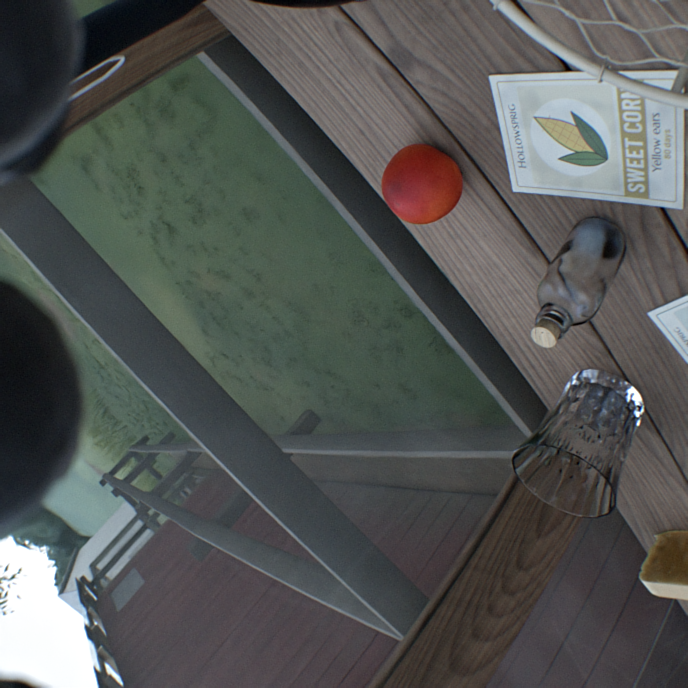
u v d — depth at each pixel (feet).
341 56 1.208
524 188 1.148
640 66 0.798
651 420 1.381
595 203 1.058
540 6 0.837
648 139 0.875
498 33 0.929
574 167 1.026
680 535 1.566
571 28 0.831
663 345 1.179
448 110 1.138
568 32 0.840
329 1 0.918
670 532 1.610
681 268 1.014
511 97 1.007
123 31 0.699
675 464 1.415
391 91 1.197
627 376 1.327
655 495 1.560
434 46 1.039
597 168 0.991
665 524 1.618
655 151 0.881
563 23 0.833
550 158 1.050
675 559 1.515
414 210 1.208
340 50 1.196
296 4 0.887
